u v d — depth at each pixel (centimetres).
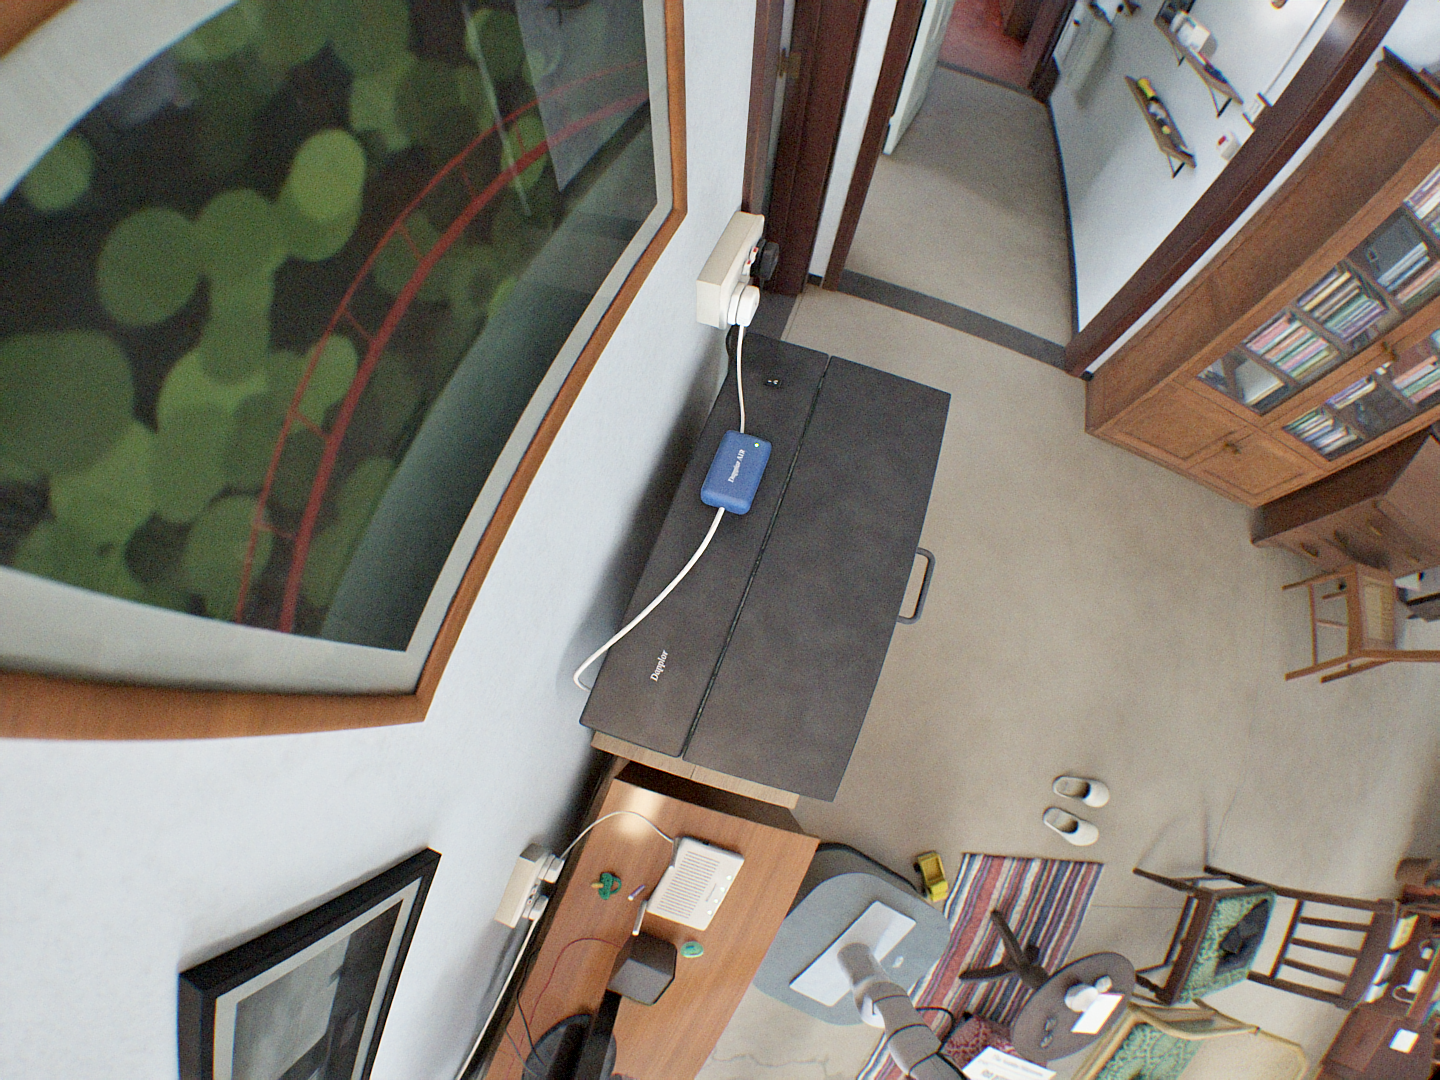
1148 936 127.9
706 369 86.6
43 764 7.9
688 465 71.3
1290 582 171.6
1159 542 179.0
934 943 112.9
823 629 64.7
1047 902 137.7
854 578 66.7
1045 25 247.9
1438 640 152.9
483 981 80.4
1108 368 181.5
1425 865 87.5
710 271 60.5
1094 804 145.3
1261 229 93.1
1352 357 88.3
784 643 64.3
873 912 116.4
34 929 5.6
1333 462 124.9
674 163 36.0
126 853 10.7
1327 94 47.9
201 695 13.3
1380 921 47.0
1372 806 128.4
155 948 10.9
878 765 157.5
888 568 67.0
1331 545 146.8
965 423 194.5
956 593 174.5
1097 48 185.9
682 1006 84.5
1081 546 179.0
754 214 69.0
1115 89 175.4
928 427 73.2
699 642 64.2
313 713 19.5
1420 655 87.9
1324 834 129.5
